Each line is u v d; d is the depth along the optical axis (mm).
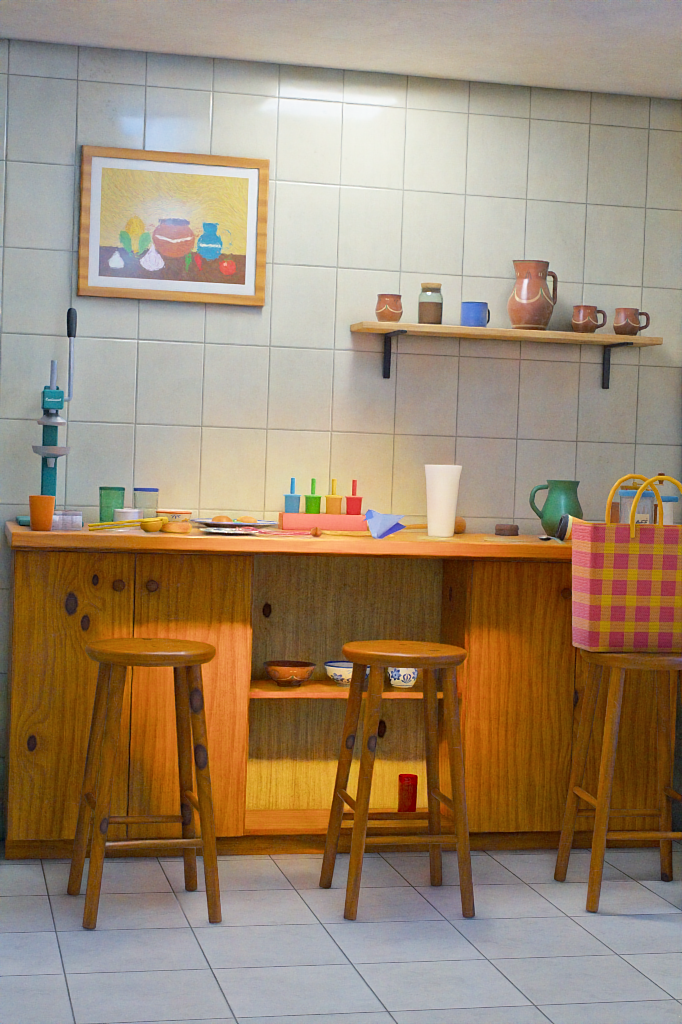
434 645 4457
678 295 5328
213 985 3668
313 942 4018
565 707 4993
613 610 4427
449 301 5158
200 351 4991
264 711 5069
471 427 5193
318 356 5073
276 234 5026
